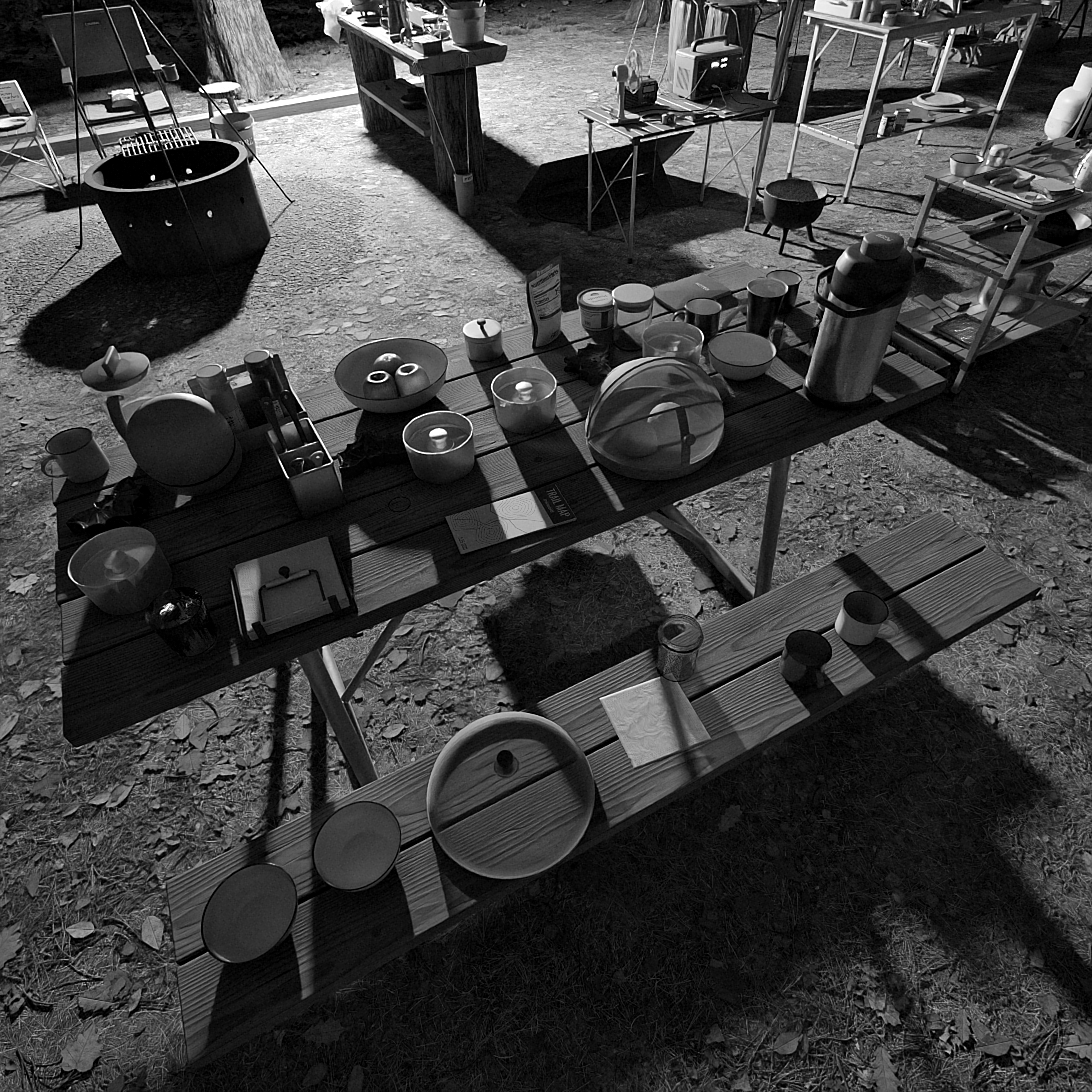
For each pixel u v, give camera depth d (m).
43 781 1.770
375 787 1.269
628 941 1.471
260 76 6.205
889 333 1.375
